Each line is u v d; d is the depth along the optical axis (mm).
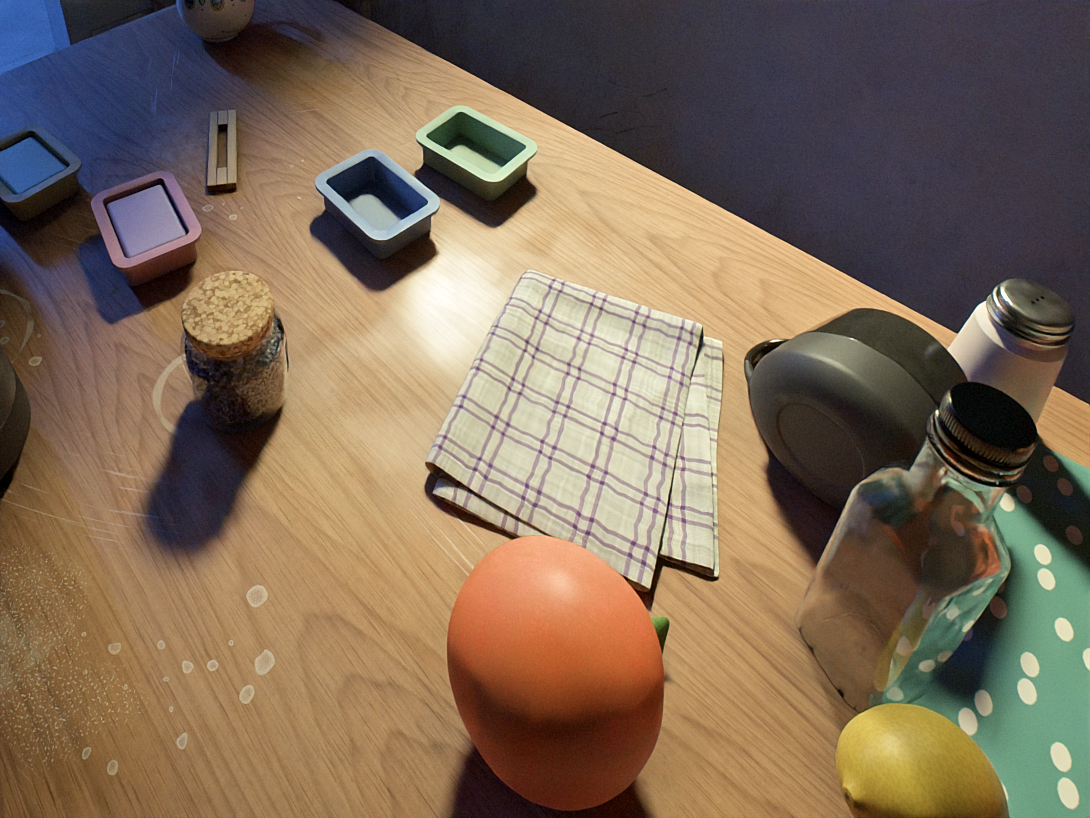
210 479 505
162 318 616
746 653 414
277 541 472
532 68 2042
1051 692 395
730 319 595
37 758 389
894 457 424
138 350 592
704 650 416
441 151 729
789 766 375
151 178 713
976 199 1340
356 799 371
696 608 433
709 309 603
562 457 500
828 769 374
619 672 330
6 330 613
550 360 560
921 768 333
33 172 732
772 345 559
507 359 556
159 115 848
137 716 402
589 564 368
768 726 388
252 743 391
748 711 394
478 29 2149
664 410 526
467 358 575
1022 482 483
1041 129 1233
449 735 390
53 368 581
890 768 336
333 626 433
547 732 322
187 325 507
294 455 517
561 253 658
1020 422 313
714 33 1608
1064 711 389
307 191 736
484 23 2122
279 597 446
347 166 716
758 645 417
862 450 434
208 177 746
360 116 832
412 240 671
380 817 366
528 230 682
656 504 473
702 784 371
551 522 468
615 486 483
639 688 331
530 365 556
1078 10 1147
